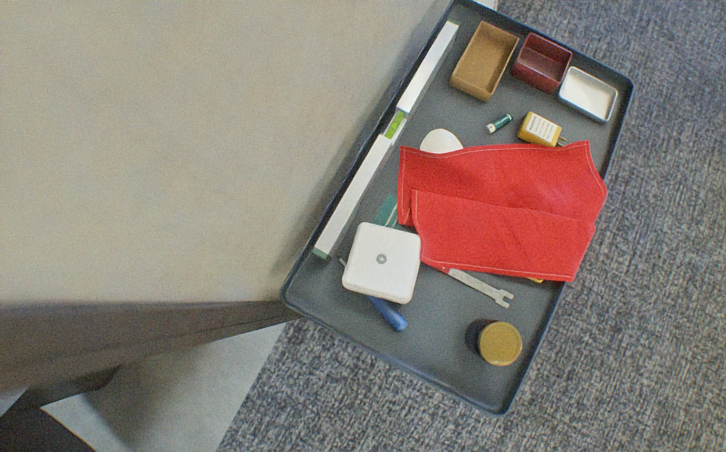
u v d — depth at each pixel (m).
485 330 0.461
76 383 1.059
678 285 1.298
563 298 1.292
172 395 1.216
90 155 0.170
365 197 0.582
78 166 0.166
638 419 1.189
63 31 0.130
